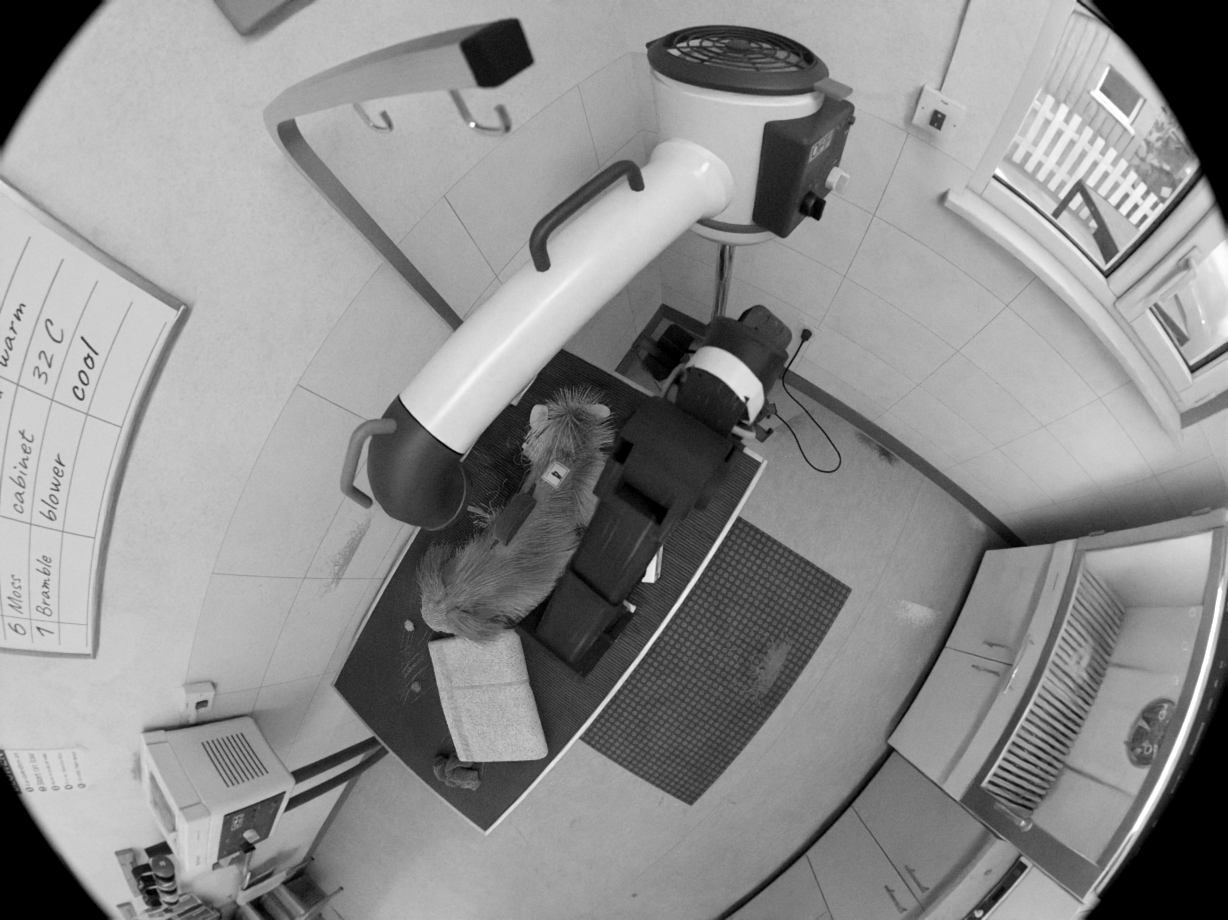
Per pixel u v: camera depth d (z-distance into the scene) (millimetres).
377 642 868
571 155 744
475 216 655
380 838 1405
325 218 420
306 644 812
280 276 410
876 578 1362
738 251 1122
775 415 1611
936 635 1228
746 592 1463
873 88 409
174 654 426
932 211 552
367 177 433
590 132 737
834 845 908
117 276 189
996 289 561
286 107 182
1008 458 909
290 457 580
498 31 95
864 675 1270
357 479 761
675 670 1439
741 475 808
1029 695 548
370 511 844
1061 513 806
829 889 714
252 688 662
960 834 468
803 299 1122
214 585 501
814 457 1537
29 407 117
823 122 283
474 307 805
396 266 522
